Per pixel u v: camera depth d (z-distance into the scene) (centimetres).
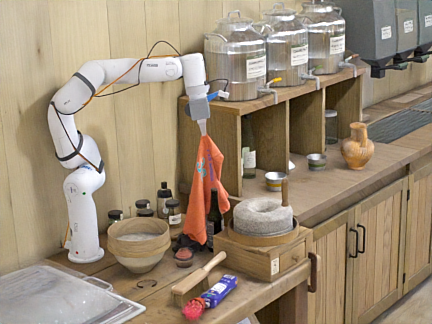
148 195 310.2
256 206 263.5
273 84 323.5
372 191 339.9
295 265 259.7
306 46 325.4
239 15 306.0
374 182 339.7
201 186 267.2
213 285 250.0
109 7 276.7
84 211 264.4
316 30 338.5
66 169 275.4
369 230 341.4
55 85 264.7
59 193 274.8
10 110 252.7
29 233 267.9
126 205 301.7
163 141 311.0
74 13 265.3
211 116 302.6
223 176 306.8
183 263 261.5
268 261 248.3
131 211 288.9
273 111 322.6
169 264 265.7
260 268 251.4
